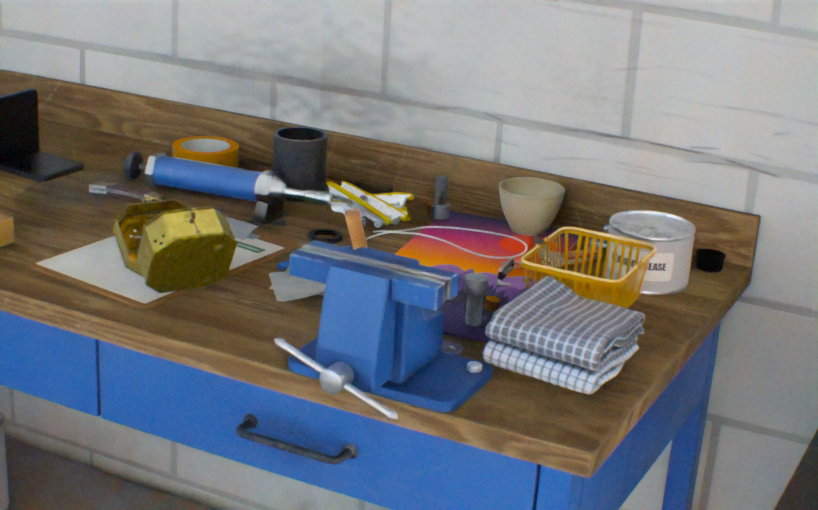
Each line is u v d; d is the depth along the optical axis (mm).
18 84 2686
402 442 1715
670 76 2138
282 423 1788
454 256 2104
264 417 1798
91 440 2897
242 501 2763
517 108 2265
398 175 2374
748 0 2051
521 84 2250
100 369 1901
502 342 1731
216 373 1771
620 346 1743
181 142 2412
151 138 2579
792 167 2094
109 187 2288
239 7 2440
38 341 1939
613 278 2041
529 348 1706
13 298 1892
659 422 1949
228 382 1808
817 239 2107
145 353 1815
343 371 1595
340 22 2361
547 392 1706
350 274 1601
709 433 2279
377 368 1604
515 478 1659
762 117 2092
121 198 2278
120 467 2882
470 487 1690
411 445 1711
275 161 2308
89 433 2893
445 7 2269
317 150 2291
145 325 1820
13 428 2993
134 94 2576
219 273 1927
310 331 1834
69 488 2776
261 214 2194
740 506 2290
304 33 2398
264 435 1807
